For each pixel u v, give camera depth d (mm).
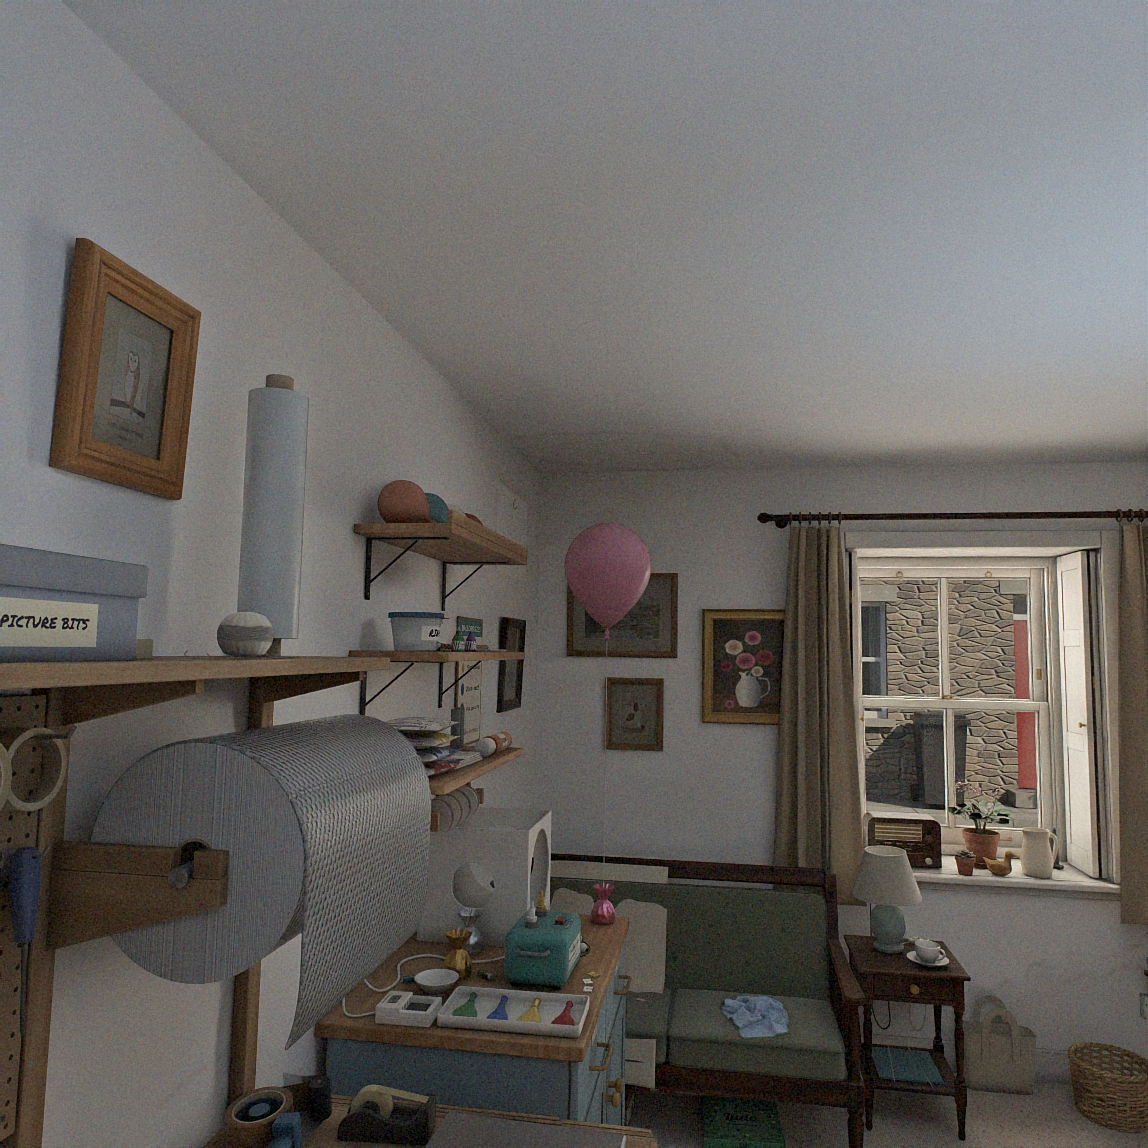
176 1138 1324
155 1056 1274
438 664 2538
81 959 1127
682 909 3369
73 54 1112
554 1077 1682
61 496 1092
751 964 3280
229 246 1462
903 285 1890
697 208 1576
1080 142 1356
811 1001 3115
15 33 1021
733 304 2008
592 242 1714
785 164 1430
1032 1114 3128
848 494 3722
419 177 1487
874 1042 3487
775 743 3675
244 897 1019
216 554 1426
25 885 951
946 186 1489
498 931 2229
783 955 3268
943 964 3035
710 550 3798
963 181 1473
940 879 3467
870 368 2442
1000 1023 3388
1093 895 3406
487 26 1124
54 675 766
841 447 3382
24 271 1034
